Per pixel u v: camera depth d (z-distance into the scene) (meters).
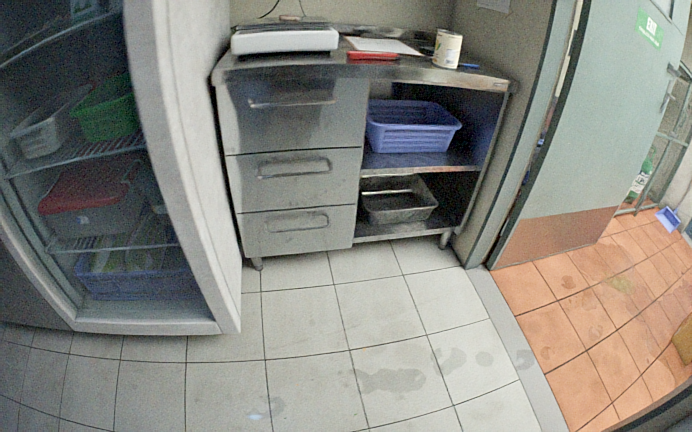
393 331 1.109
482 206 1.194
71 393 0.679
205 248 0.660
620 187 1.213
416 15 1.151
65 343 0.825
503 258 1.306
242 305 1.141
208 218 0.707
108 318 0.789
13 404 0.493
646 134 0.993
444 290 1.267
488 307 1.203
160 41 0.368
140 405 0.751
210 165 0.758
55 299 0.659
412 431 0.815
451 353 1.042
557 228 1.271
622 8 0.565
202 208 0.665
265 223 1.062
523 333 1.102
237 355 0.978
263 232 1.089
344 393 0.914
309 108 0.828
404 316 1.162
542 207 1.131
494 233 1.225
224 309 0.824
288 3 1.025
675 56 0.694
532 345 1.054
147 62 0.376
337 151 0.940
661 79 0.780
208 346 0.986
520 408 0.851
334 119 0.866
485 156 1.077
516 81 0.855
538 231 1.239
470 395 0.909
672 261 1.446
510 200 1.110
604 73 0.741
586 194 1.160
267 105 0.751
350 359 1.013
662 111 0.907
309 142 0.899
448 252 1.439
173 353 0.936
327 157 0.946
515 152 0.954
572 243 1.423
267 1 0.999
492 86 0.849
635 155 1.074
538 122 0.885
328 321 1.126
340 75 0.753
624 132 0.950
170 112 0.450
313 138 0.893
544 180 1.024
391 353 1.039
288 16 0.863
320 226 1.076
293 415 0.838
